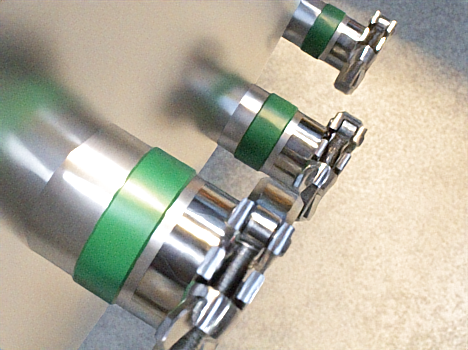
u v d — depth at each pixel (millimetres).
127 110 357
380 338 1252
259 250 295
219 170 1298
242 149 554
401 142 1299
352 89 771
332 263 1272
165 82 381
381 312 1258
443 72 1315
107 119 341
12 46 272
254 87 556
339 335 1254
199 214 329
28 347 458
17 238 340
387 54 1322
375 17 736
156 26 329
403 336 1252
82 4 287
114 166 332
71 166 331
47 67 291
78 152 332
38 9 272
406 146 1298
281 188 331
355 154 1297
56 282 422
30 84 289
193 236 325
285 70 1321
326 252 1274
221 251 290
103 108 331
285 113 547
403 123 1304
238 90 525
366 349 1250
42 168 323
